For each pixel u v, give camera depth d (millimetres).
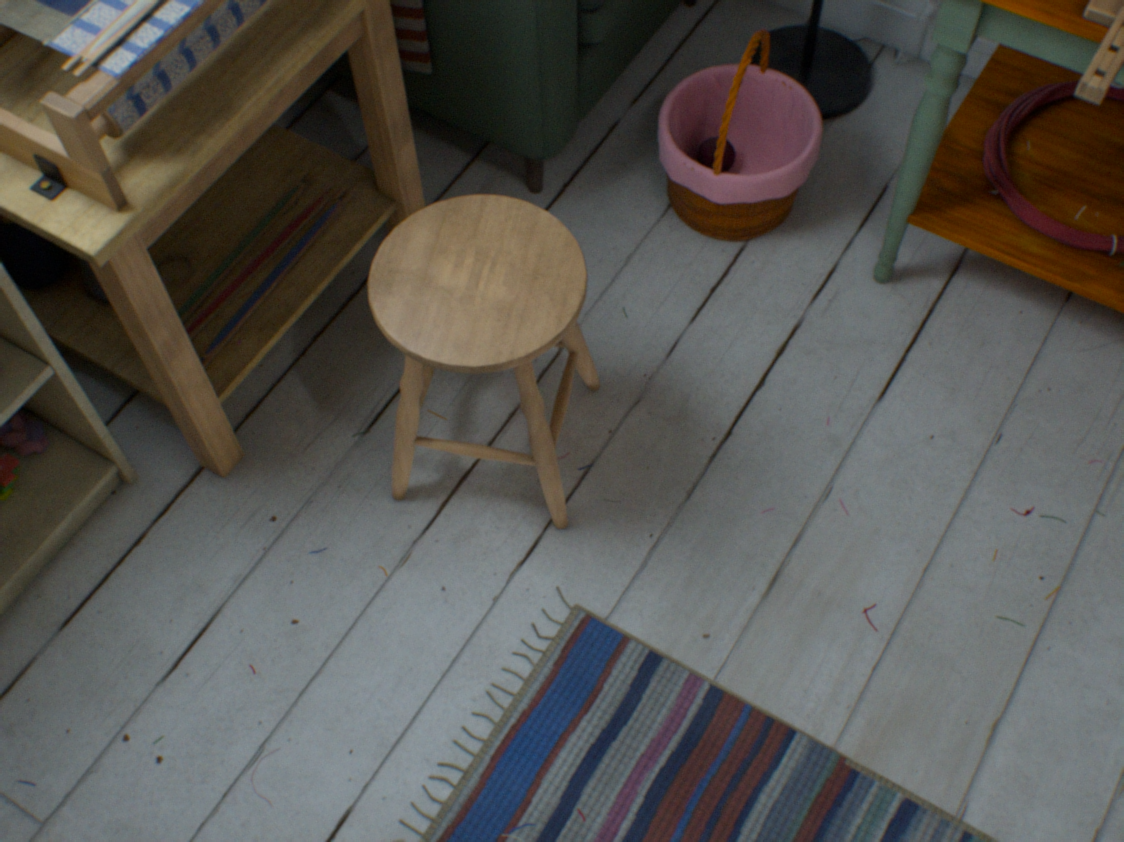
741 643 2017
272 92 1770
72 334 2182
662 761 1915
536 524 2140
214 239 2286
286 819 1891
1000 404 2239
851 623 2029
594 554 2107
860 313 2353
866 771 1898
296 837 1877
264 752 1946
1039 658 1989
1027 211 2181
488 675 2001
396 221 2380
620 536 2123
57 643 2051
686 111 2456
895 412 2237
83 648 2045
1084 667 1979
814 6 2521
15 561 2042
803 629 2026
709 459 2199
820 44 2699
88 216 1636
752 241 2452
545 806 1885
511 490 2176
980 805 1872
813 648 2009
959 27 1847
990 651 1997
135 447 2245
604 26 2256
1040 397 2244
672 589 2070
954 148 2297
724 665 2002
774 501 2150
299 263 2250
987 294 2368
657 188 2531
